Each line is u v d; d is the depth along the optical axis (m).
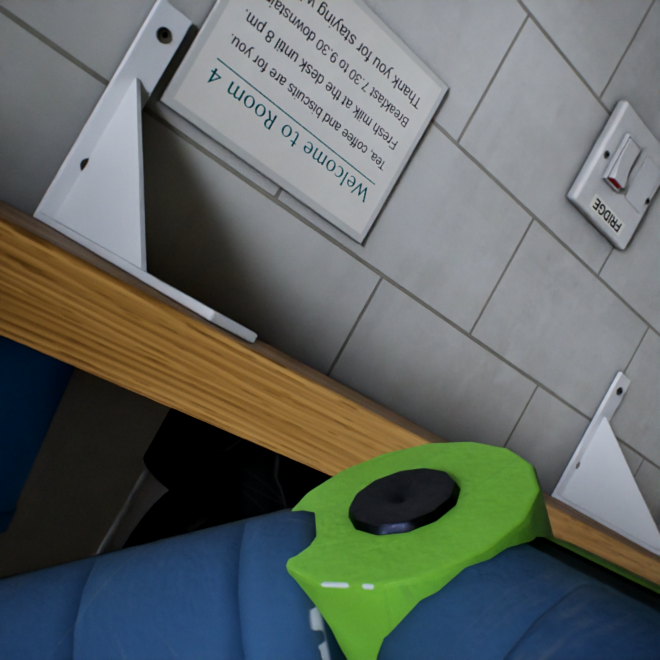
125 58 0.406
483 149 0.565
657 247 0.715
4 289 0.194
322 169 0.490
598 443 0.728
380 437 0.279
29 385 0.336
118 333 0.214
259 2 0.438
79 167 0.408
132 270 0.311
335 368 0.546
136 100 0.398
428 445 0.051
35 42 0.384
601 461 0.719
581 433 0.730
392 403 0.585
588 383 0.714
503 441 0.670
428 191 0.548
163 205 0.444
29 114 0.392
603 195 0.637
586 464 0.728
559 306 0.661
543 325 0.656
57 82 0.395
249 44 0.441
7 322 0.196
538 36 0.564
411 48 0.507
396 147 0.517
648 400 0.777
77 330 0.207
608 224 0.650
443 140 0.543
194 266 0.465
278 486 0.341
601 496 0.706
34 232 0.204
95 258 0.278
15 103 0.387
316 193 0.493
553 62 0.579
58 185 0.405
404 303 0.564
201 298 0.473
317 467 0.267
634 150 0.634
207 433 0.347
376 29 0.484
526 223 0.611
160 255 0.451
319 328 0.529
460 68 0.533
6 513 0.356
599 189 0.632
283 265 0.499
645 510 0.676
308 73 0.467
